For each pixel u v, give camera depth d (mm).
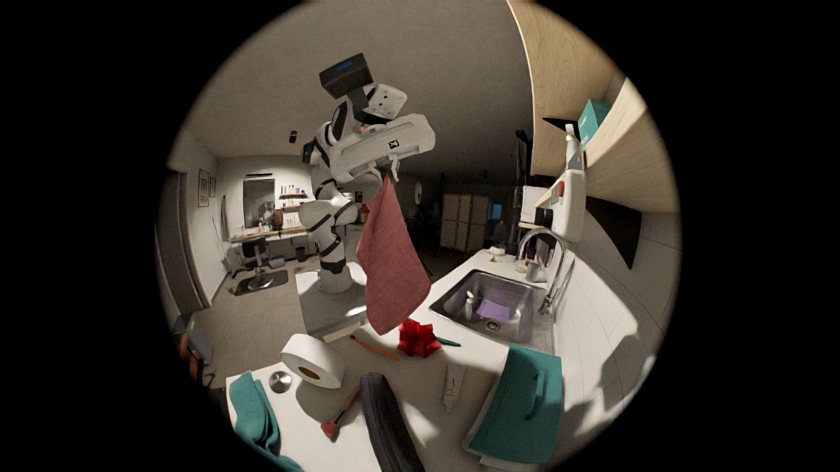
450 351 341
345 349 313
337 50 363
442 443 100
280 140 1438
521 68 431
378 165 238
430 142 215
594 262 228
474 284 874
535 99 218
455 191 6763
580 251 336
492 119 1291
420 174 5232
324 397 162
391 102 189
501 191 5362
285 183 2277
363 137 215
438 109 1290
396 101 189
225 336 458
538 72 121
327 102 974
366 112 190
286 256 2597
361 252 245
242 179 1444
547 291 598
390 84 874
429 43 409
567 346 220
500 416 103
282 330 988
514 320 635
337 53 392
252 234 1696
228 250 1409
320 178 510
